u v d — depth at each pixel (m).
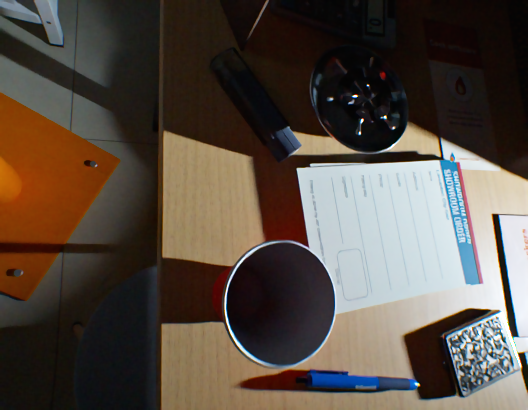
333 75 0.426
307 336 0.257
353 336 0.375
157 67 1.142
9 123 0.956
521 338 0.455
